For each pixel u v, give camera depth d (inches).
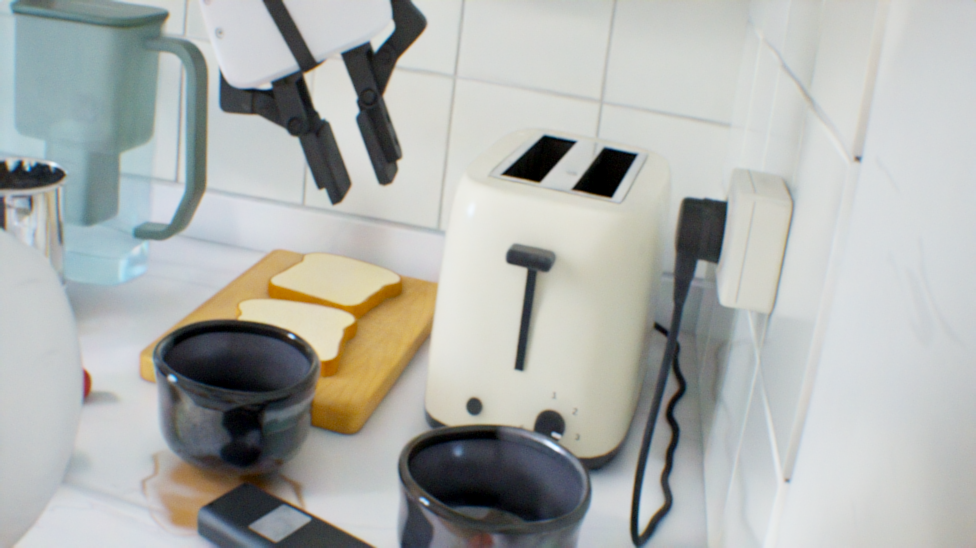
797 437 20.56
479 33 43.19
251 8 21.92
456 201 32.17
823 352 19.83
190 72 38.14
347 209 46.18
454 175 45.02
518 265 30.13
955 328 12.30
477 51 43.41
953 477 11.49
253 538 26.04
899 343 14.71
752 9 39.86
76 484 28.28
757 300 25.15
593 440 32.33
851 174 18.98
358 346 37.24
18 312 11.26
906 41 16.53
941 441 12.14
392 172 23.72
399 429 34.00
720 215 25.54
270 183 46.40
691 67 42.25
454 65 43.73
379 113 23.12
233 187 46.72
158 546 26.42
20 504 11.46
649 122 43.14
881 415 15.05
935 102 14.46
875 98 18.36
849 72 19.93
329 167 23.30
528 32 42.88
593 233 30.71
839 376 18.18
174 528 27.26
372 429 33.75
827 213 20.35
